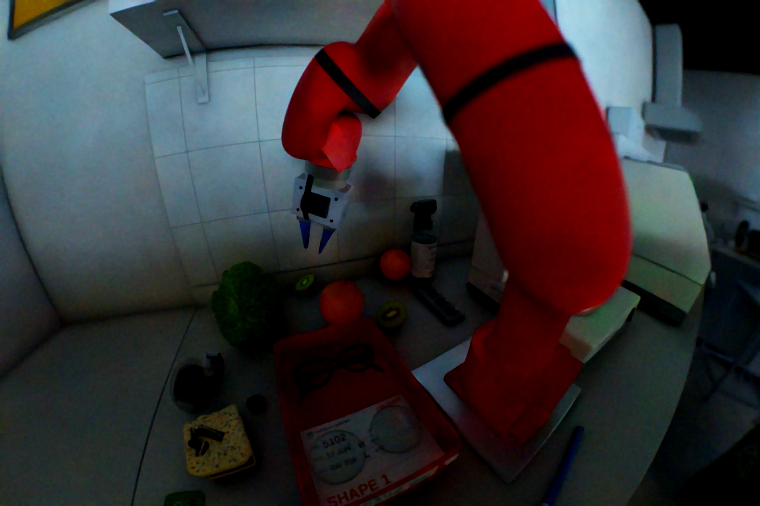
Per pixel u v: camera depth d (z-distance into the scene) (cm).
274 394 30.2
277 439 24.0
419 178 57.1
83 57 20.0
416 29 10.1
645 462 14.0
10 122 15.4
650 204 36.2
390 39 19.6
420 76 46.3
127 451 17.6
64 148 25.2
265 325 36.6
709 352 81.6
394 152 52.2
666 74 74.8
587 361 28.4
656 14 55.4
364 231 57.8
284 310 48.8
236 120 38.2
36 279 28.8
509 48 7.6
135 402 24.5
